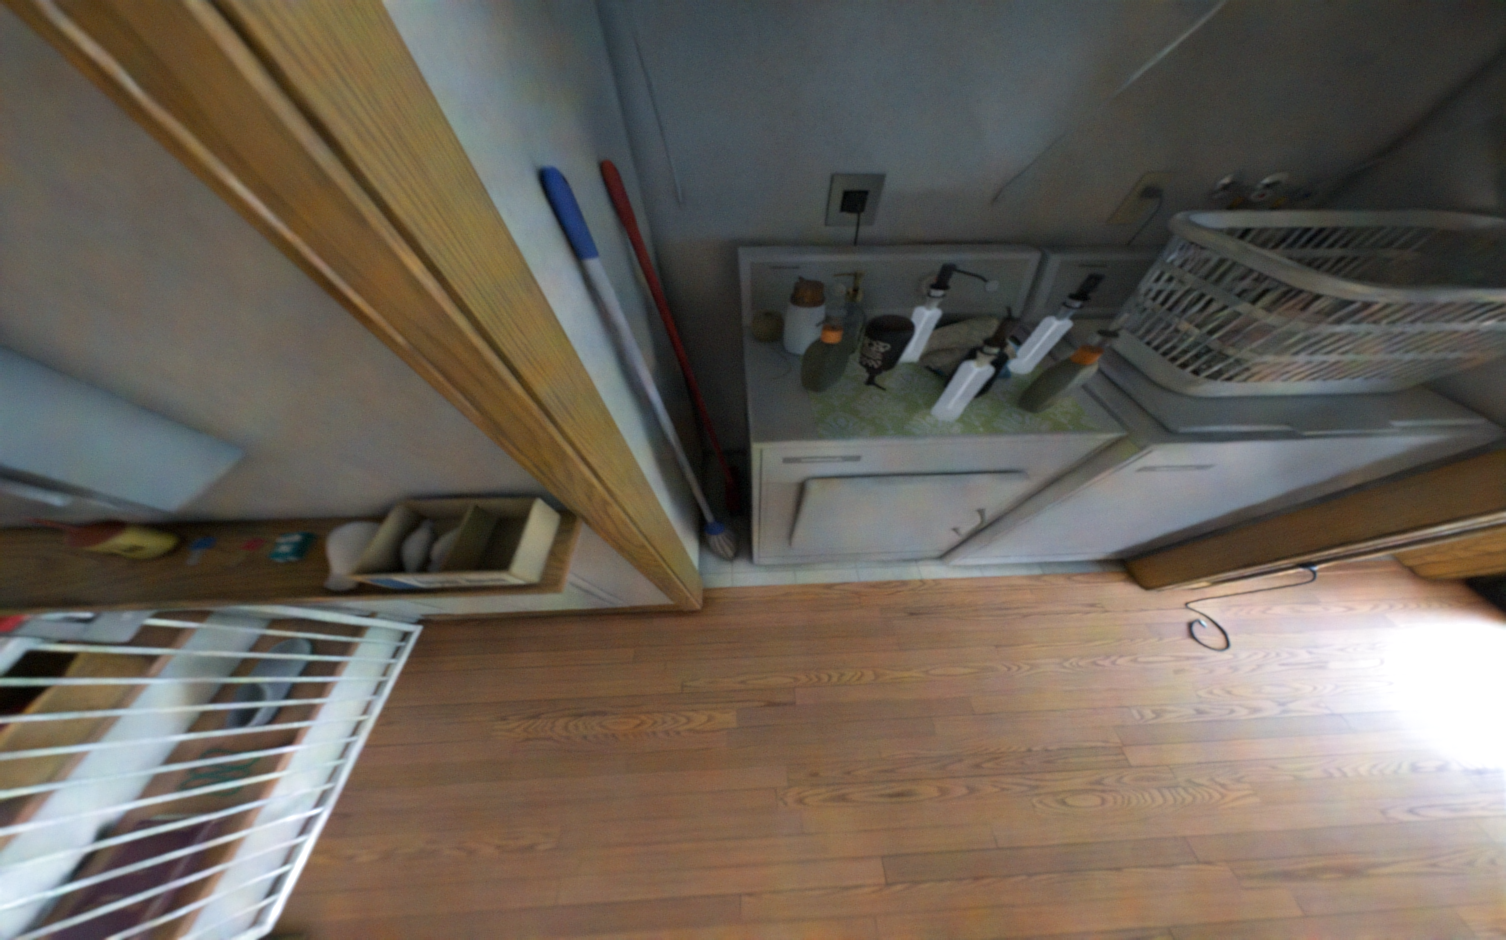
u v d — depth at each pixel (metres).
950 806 1.001
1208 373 0.688
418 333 0.255
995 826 0.976
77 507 0.318
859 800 1.008
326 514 0.528
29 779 0.733
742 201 0.877
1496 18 0.670
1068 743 1.091
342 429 0.361
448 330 0.254
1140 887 0.907
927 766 1.055
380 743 1.082
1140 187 0.883
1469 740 1.102
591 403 0.447
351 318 0.255
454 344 0.264
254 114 0.156
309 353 0.279
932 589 1.391
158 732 0.908
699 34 0.647
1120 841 0.959
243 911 0.788
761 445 0.685
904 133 0.779
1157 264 0.732
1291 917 0.878
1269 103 0.761
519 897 0.891
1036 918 0.874
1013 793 1.019
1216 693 1.177
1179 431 0.693
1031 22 0.651
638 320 0.762
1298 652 1.257
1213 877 0.919
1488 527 0.830
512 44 0.357
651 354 0.859
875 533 1.048
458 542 0.457
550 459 0.404
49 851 0.761
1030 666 1.224
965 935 0.857
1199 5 0.642
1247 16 0.655
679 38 0.650
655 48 0.659
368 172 0.186
